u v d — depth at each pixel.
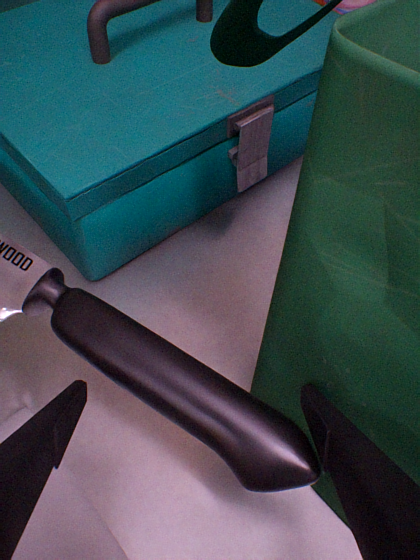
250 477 0.167
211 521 0.267
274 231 0.393
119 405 0.304
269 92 0.351
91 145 0.310
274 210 0.407
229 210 0.405
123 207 0.322
